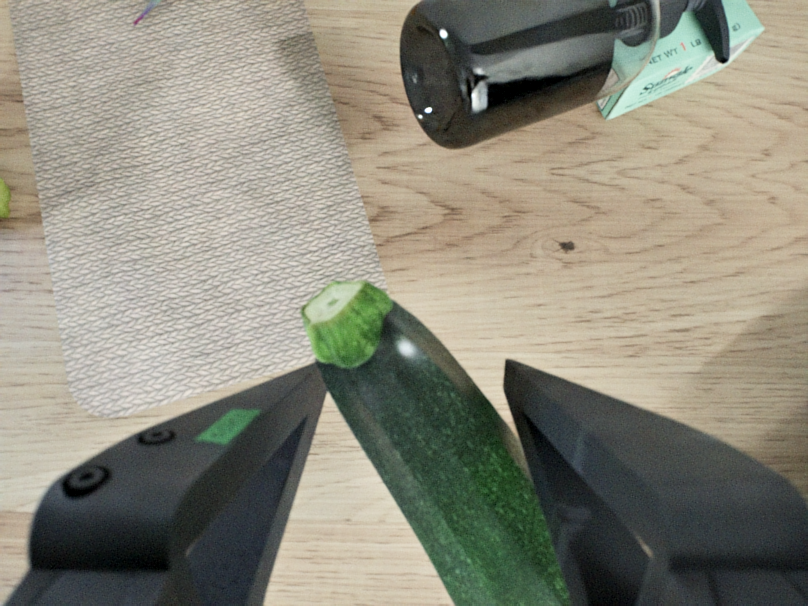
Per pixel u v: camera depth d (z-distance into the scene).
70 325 0.305
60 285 0.310
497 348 0.305
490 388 0.300
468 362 0.303
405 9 0.353
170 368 0.299
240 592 0.096
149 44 0.344
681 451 0.080
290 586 0.278
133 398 0.296
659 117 0.335
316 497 0.288
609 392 0.299
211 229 0.317
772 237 0.318
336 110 0.337
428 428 0.119
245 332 0.304
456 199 0.324
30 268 0.315
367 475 0.290
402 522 0.285
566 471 0.115
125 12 0.349
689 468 0.075
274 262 0.312
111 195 0.321
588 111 0.336
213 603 0.096
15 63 0.345
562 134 0.333
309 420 0.130
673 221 0.321
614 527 0.105
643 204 0.323
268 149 0.328
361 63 0.344
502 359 0.303
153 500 0.070
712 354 0.304
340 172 0.324
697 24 0.299
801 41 0.347
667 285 0.312
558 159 0.329
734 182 0.326
